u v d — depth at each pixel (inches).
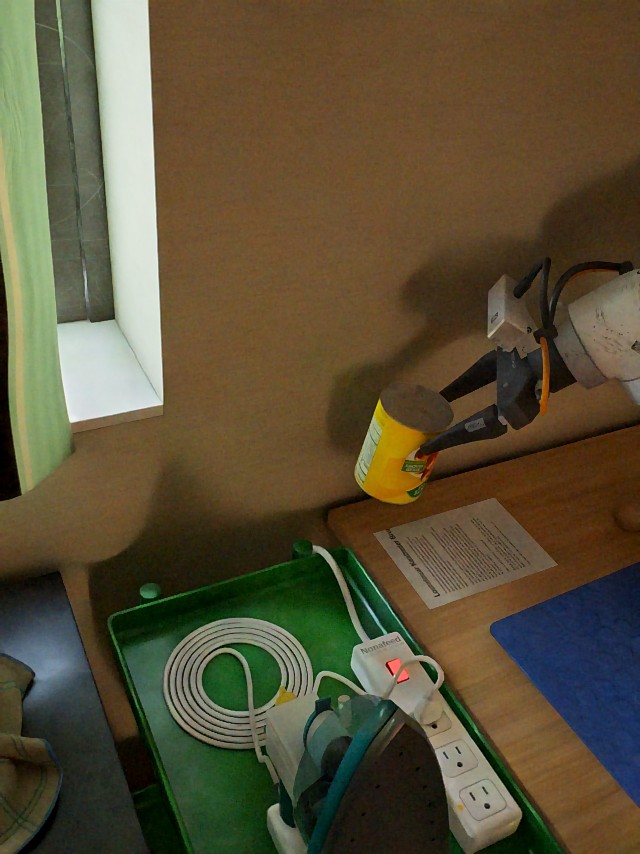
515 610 35.10
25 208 24.94
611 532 39.61
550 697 31.53
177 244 28.64
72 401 31.96
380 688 29.60
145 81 25.58
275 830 25.54
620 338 27.21
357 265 32.69
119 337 36.06
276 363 33.71
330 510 39.24
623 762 29.54
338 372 35.55
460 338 37.75
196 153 27.07
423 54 28.70
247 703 30.12
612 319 27.16
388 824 18.93
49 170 32.44
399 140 30.25
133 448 32.91
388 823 18.91
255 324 32.11
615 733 30.48
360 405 37.33
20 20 23.16
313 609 33.97
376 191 31.08
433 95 29.81
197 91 25.92
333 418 37.03
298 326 33.12
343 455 38.74
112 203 33.02
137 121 27.31
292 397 35.18
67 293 35.75
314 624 33.34
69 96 31.00
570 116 33.20
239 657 31.51
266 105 27.20
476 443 42.82
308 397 35.60
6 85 23.07
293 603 34.14
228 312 31.22
